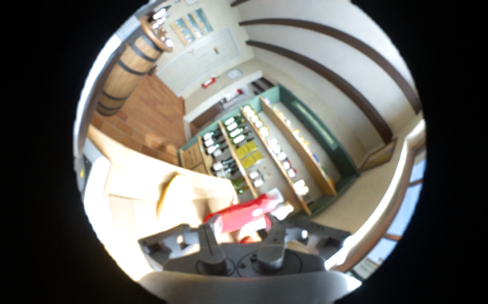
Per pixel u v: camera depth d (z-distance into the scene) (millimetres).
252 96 4906
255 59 2427
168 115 1655
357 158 997
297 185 901
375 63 262
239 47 2078
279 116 1171
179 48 1405
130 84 409
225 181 534
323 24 417
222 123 1469
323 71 950
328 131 931
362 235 177
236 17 1262
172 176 231
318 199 990
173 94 2191
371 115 616
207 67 2210
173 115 1840
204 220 228
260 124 1237
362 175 648
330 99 1282
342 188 736
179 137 1735
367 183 467
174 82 2043
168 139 1398
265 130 1192
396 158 233
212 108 2540
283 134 1387
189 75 2137
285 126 1147
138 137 813
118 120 528
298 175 1180
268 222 98
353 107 928
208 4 683
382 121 506
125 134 618
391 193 165
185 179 249
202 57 1912
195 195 274
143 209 105
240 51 2193
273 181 1238
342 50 539
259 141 1473
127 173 106
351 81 731
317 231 52
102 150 56
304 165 1199
